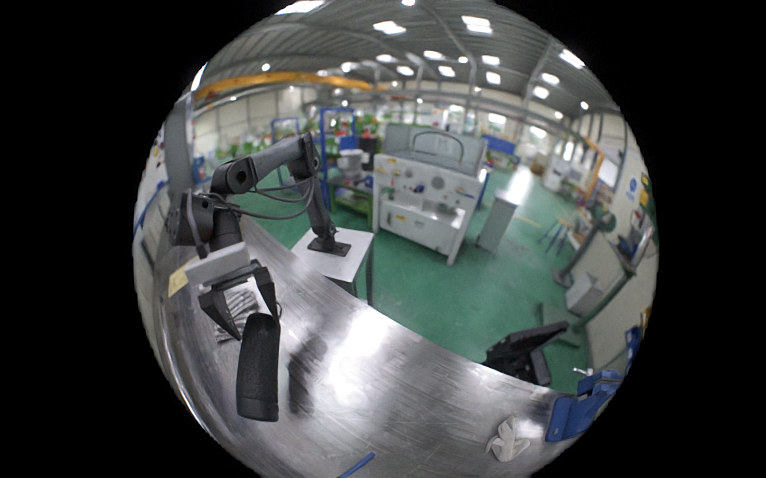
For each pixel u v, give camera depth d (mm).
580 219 3192
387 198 1865
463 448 176
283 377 258
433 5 2274
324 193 2420
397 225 1883
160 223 562
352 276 610
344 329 369
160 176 551
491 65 8326
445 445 186
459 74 12426
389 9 2894
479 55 7107
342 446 176
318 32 4341
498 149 6209
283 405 213
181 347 190
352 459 157
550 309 1268
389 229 1977
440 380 294
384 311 1295
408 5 2486
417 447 186
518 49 4112
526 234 2452
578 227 1292
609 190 4402
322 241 659
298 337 334
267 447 125
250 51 3123
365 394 264
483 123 16093
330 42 6181
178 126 646
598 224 1082
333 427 203
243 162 199
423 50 8592
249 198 2711
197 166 1118
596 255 1294
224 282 170
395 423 224
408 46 7667
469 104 11627
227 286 199
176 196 105
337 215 2330
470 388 277
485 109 14580
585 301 1125
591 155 6429
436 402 257
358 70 14570
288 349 308
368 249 766
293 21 2175
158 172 477
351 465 146
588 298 1092
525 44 3146
